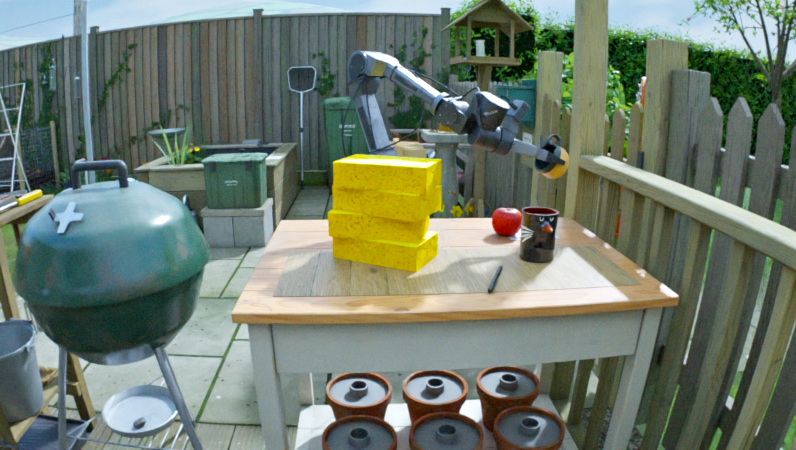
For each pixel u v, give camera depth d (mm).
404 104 5187
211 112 5036
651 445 954
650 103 1389
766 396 630
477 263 1023
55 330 863
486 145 1052
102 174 5079
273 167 3556
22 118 4783
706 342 1187
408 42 5010
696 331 1238
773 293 933
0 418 927
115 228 882
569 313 835
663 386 920
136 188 1008
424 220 1008
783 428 845
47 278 815
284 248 1101
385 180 957
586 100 1281
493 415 1271
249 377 1843
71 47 4663
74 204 879
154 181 3521
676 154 1318
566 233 1233
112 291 849
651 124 1393
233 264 3021
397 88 5113
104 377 1735
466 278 944
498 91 2576
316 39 4922
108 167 982
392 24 4943
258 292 868
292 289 883
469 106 1043
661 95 1330
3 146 4680
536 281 929
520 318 858
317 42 4930
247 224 3301
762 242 624
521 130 2868
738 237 682
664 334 1437
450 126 1074
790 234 607
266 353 832
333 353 847
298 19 4848
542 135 2364
